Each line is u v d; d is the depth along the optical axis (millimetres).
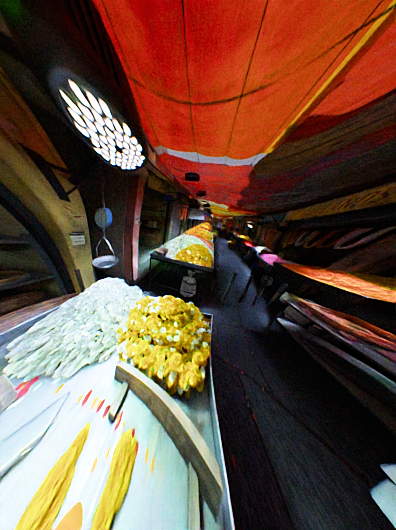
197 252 2257
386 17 774
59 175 925
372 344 1400
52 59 362
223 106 875
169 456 498
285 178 1564
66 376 596
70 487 477
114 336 645
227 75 791
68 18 357
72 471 480
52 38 353
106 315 647
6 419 558
